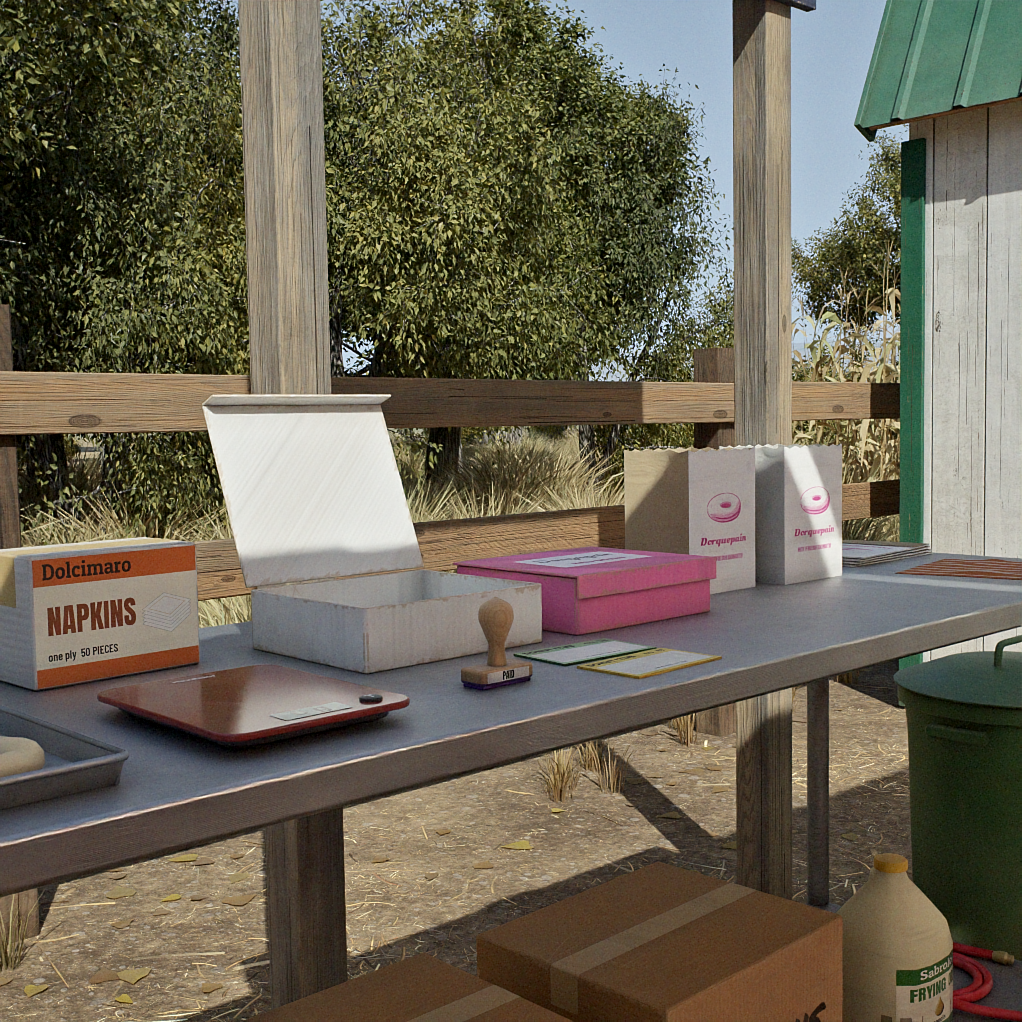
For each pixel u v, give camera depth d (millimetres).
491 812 3583
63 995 2478
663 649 1279
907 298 4615
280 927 1995
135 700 1012
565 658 1240
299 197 1903
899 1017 1716
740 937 1562
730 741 4316
